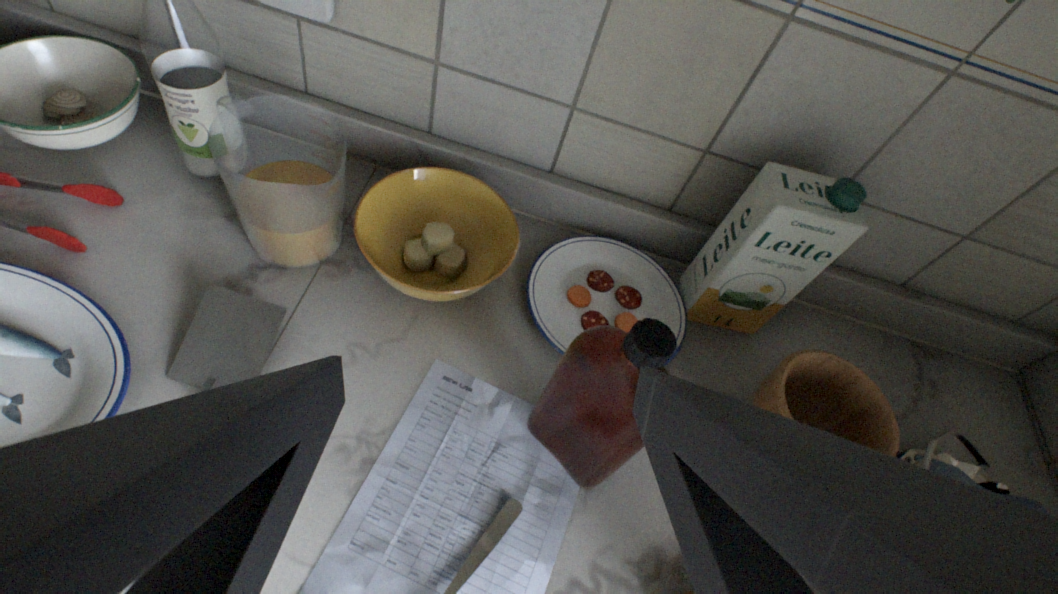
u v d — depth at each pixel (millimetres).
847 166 576
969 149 533
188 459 57
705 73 532
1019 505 52
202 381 502
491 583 463
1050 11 434
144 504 51
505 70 576
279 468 81
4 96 598
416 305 596
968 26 454
